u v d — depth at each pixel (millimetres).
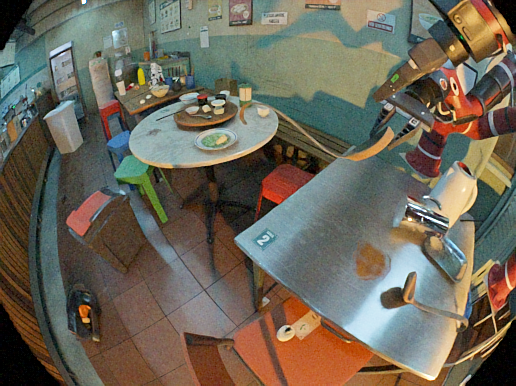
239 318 947
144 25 3361
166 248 1269
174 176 1862
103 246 869
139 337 761
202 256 1247
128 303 915
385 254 469
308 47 1345
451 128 549
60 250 1061
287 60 1545
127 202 1034
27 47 1133
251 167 1988
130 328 790
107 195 975
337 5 985
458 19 76
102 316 789
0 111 1123
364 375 612
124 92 1687
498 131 353
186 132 967
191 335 277
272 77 1755
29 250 724
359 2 871
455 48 112
